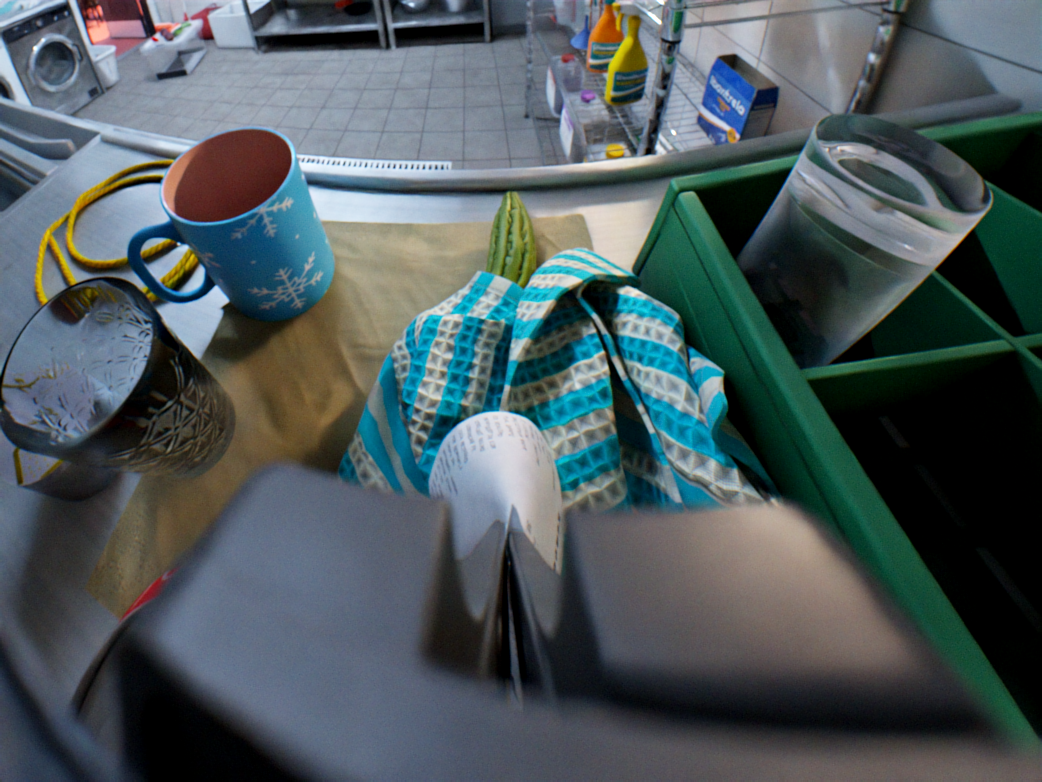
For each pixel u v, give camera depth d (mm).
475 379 121
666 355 89
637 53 699
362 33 3002
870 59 262
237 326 196
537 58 2086
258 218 175
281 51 2910
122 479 92
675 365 83
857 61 296
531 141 1426
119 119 2133
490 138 1511
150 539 70
